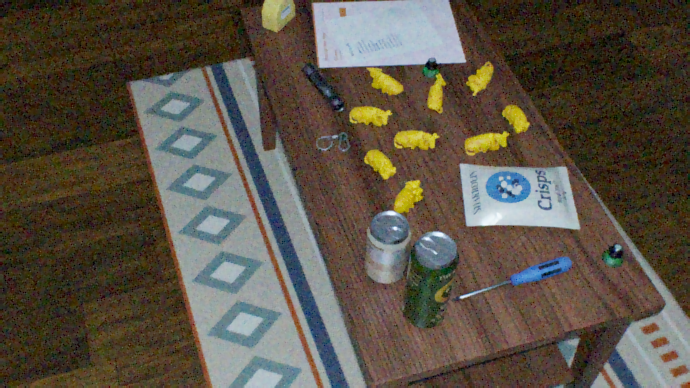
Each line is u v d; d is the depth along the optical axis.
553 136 1.386
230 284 1.632
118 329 1.558
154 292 1.618
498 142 1.345
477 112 1.421
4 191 1.784
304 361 1.520
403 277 1.178
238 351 1.529
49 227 1.720
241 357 1.520
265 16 1.532
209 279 1.636
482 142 1.337
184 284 1.625
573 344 1.563
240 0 2.286
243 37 2.174
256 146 1.896
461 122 1.402
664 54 2.181
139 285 1.628
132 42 2.146
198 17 2.227
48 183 1.803
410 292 1.060
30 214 1.742
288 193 1.801
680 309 1.621
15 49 2.112
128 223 1.734
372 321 1.126
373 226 1.100
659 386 1.508
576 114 2.010
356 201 1.274
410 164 1.331
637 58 2.166
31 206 1.757
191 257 1.670
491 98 1.447
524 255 1.212
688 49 2.199
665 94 2.071
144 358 1.518
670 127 1.988
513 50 2.172
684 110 2.032
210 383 1.481
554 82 2.089
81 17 2.211
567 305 1.154
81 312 1.581
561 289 1.173
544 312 1.145
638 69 2.135
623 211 1.800
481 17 2.267
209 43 2.153
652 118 2.008
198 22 2.212
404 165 1.329
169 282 1.635
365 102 1.429
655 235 1.757
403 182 1.304
